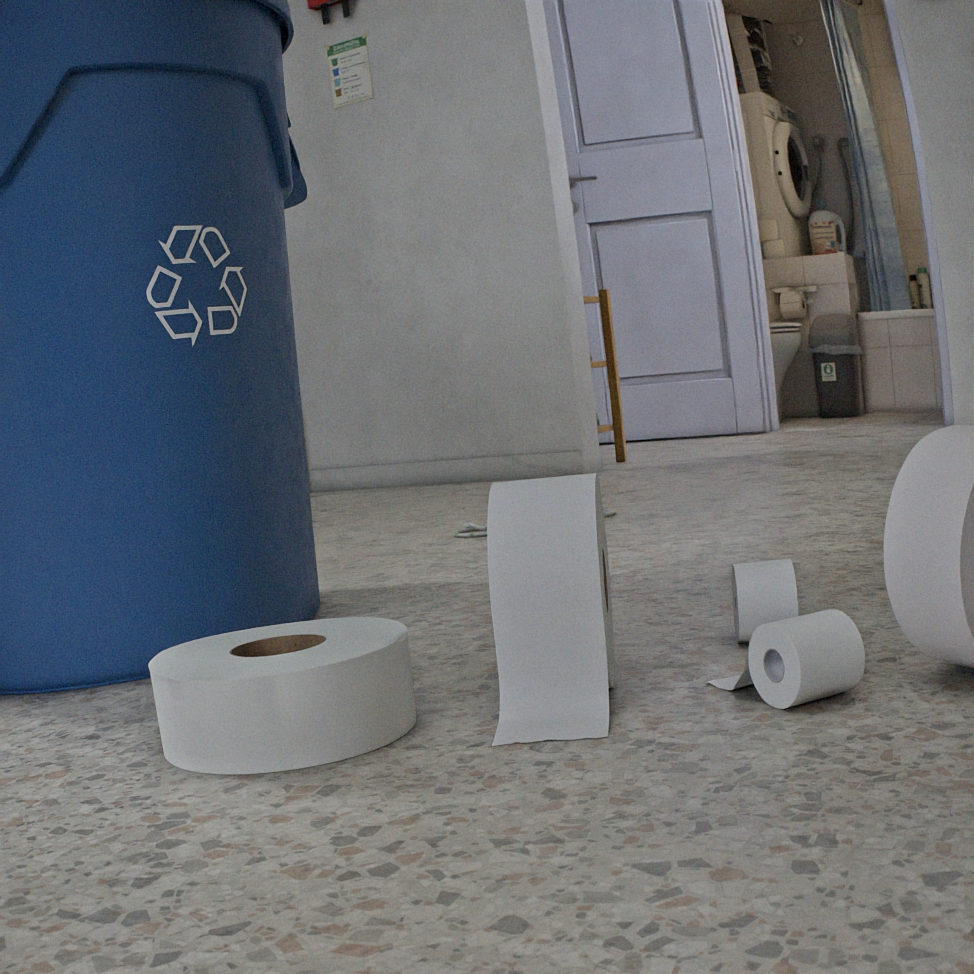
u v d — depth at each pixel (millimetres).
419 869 722
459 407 3373
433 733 1004
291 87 3405
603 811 778
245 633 1124
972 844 632
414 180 3261
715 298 4109
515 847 737
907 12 2358
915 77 2405
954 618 882
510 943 609
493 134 3085
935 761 773
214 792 916
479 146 3119
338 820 824
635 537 1974
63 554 1288
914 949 530
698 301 4132
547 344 3168
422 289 3341
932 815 684
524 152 3050
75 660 1318
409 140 3234
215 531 1356
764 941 569
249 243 1359
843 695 955
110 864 786
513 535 996
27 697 1325
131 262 1244
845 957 537
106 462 1276
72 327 1234
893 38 3513
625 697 1038
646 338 4241
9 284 1212
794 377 4983
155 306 1267
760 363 4162
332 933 647
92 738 1116
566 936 609
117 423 1272
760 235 4972
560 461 3226
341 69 3290
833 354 4680
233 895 714
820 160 5351
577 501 1000
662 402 4273
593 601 975
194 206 1280
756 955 556
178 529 1326
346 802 859
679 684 1056
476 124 3105
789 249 5123
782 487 2464
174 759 994
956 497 863
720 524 2016
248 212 1354
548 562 982
